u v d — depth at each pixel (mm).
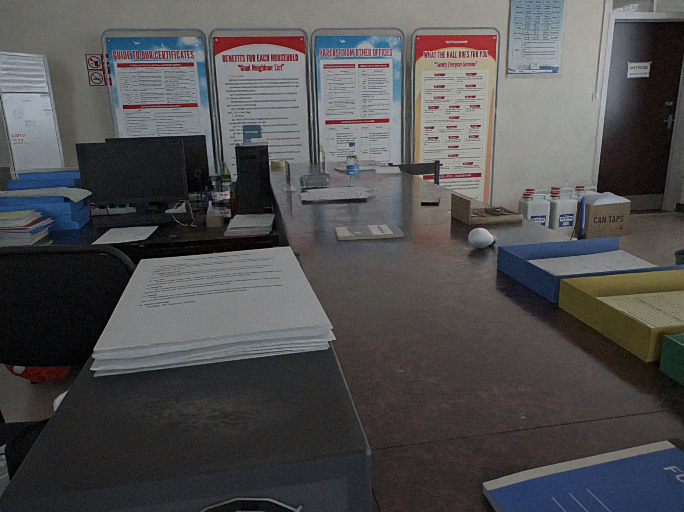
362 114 4990
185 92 4674
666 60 5705
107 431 270
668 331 812
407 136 5281
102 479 235
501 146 5478
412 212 2031
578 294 986
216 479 239
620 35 5543
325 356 345
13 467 605
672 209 6039
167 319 362
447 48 4961
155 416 282
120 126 4653
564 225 5001
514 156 5532
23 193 2408
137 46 4512
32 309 1478
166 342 331
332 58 4807
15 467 603
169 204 3018
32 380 2444
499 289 1164
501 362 836
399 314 1040
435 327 975
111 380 322
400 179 2954
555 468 571
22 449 629
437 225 1799
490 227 1748
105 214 2763
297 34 4854
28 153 4154
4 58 3926
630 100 5756
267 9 4756
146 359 331
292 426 270
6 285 1476
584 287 1054
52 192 2411
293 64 4766
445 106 5106
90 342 1493
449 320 1004
